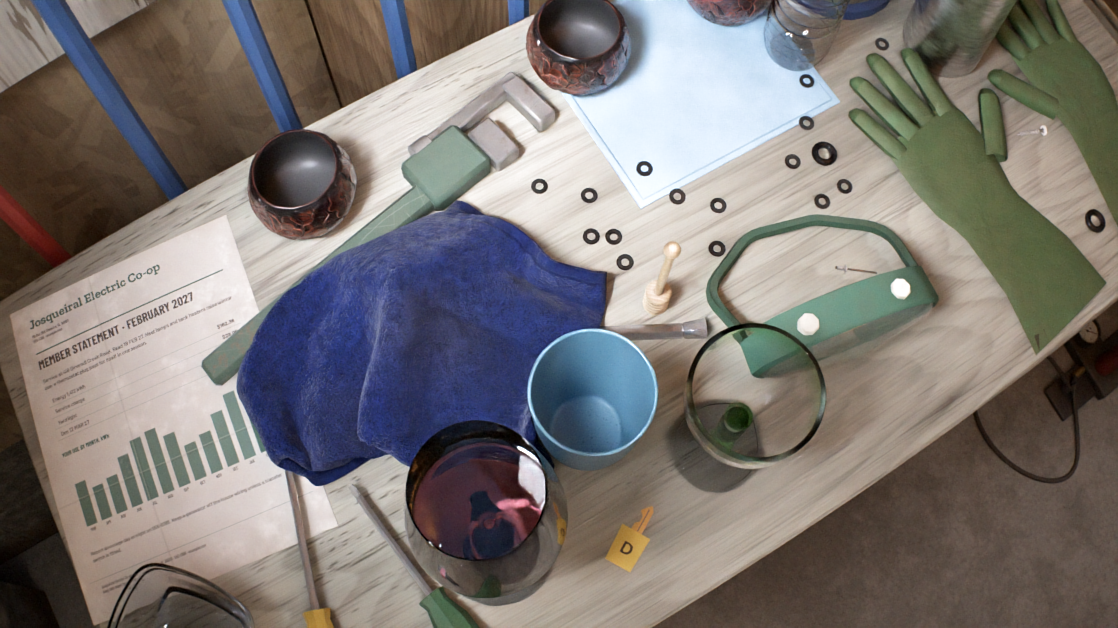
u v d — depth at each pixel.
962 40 0.802
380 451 0.733
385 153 0.836
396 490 0.741
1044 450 1.627
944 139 0.825
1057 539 1.572
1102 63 0.873
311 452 0.726
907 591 1.552
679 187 0.822
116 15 0.713
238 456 0.749
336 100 1.014
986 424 1.645
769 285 0.794
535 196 0.821
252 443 0.752
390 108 0.851
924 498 1.604
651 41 0.871
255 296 0.794
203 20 0.803
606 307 0.789
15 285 0.957
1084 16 0.893
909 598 1.548
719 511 0.734
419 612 0.711
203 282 0.797
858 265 0.800
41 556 1.575
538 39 0.803
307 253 0.806
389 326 0.707
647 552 0.725
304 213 0.757
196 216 0.818
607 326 0.774
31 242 0.804
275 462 0.719
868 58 0.849
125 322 0.786
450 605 0.692
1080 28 0.887
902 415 0.757
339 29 0.917
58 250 0.843
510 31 0.877
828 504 0.735
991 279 0.795
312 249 0.807
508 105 0.851
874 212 0.816
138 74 0.812
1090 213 0.810
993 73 0.843
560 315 0.762
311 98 0.988
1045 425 1.642
